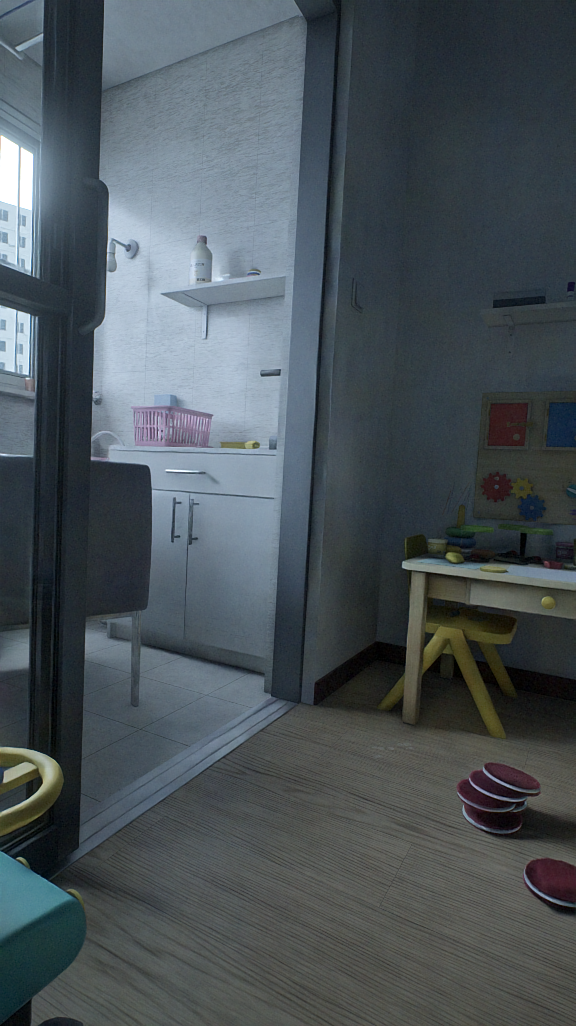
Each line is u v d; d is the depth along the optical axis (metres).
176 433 2.295
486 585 1.547
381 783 1.322
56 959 0.615
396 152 2.013
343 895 0.957
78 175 0.907
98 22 0.917
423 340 2.124
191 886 0.958
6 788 0.625
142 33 2.467
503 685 1.931
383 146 1.900
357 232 1.768
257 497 1.976
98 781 1.265
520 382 1.967
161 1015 0.728
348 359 1.786
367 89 1.746
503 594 1.526
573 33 1.853
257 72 2.423
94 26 0.911
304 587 1.734
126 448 2.233
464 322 2.050
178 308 2.672
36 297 0.860
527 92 1.925
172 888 0.951
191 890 0.949
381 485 2.161
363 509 2.012
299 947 0.845
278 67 2.374
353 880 0.994
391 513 2.207
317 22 1.648
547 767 1.443
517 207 1.952
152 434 2.297
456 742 1.556
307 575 1.743
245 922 0.887
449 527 1.988
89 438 0.970
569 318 1.853
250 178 2.458
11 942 0.567
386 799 1.256
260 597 1.962
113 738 1.471
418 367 2.136
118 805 1.173
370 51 1.743
